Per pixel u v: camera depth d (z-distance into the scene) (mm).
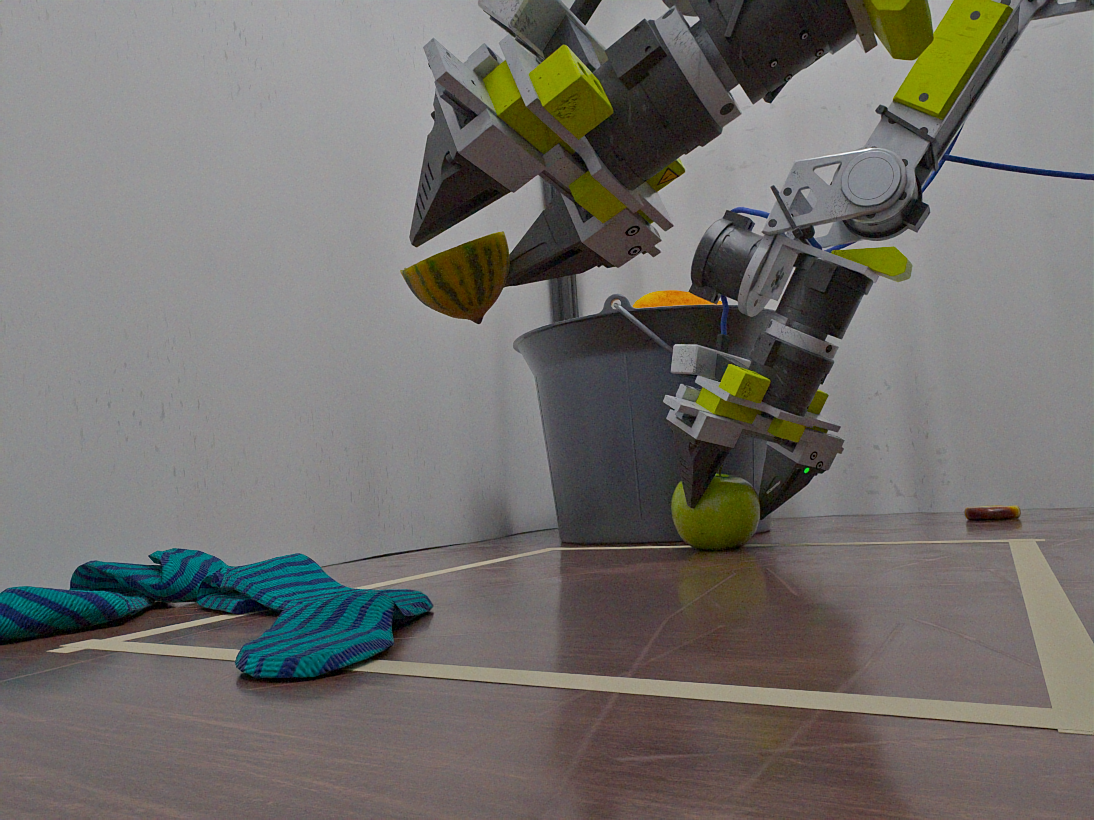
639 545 776
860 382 1031
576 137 354
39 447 570
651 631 337
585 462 819
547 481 1186
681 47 348
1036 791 153
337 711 243
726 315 715
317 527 774
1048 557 490
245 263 747
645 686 247
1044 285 931
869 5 324
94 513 598
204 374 693
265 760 201
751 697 227
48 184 595
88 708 267
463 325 1021
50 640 420
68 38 620
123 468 614
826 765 173
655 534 787
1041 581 399
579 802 162
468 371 1019
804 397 635
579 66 337
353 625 344
